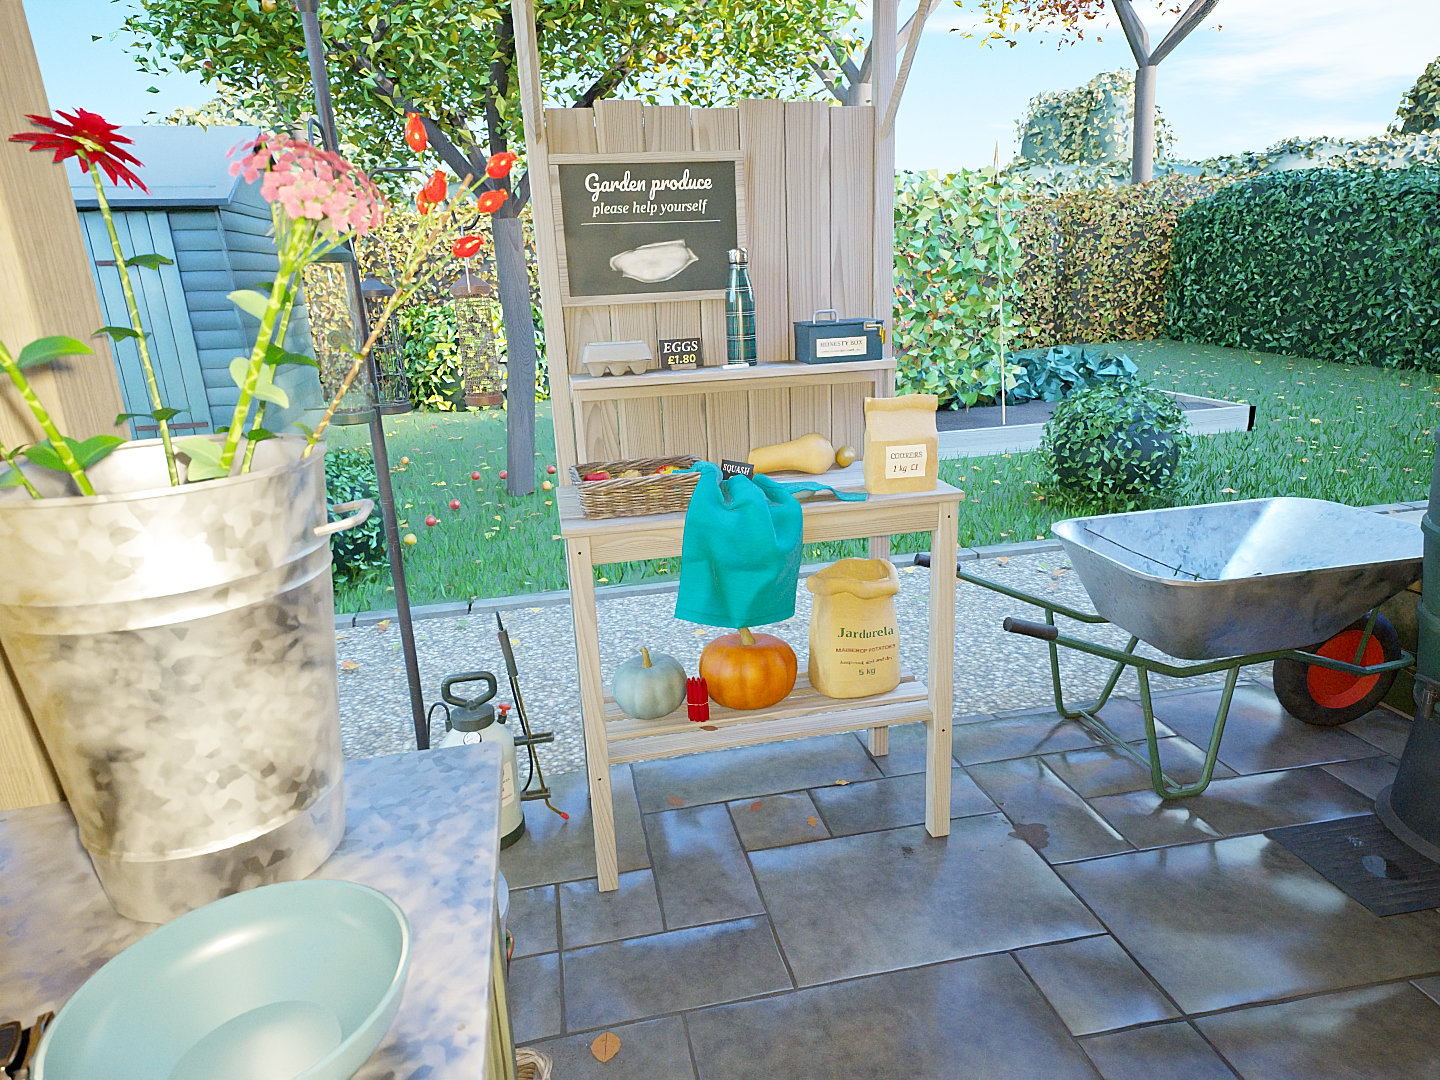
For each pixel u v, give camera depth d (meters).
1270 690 2.904
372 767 0.892
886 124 2.132
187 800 0.655
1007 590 2.611
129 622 0.603
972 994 1.764
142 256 0.753
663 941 1.933
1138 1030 1.675
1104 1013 1.713
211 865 0.677
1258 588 2.192
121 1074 0.535
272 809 0.692
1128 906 1.982
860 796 2.417
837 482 2.132
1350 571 2.222
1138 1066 1.604
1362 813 2.277
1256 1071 1.591
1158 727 2.706
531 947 1.936
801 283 2.223
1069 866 2.114
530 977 1.855
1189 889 2.029
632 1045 1.683
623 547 1.890
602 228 2.094
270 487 0.637
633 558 1.900
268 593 0.651
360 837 0.782
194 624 0.619
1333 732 2.647
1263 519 2.765
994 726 2.747
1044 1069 1.603
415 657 1.906
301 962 0.612
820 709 2.205
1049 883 2.061
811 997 1.771
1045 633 2.110
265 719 0.670
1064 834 2.229
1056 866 2.118
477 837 0.773
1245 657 2.357
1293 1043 1.644
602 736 1.989
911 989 1.781
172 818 0.656
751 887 2.085
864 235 2.222
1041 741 2.653
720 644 2.191
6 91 0.772
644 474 2.080
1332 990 1.757
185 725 0.637
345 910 0.622
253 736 0.666
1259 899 1.993
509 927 1.997
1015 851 2.173
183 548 0.602
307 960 0.613
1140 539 2.699
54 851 0.789
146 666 0.615
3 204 0.749
